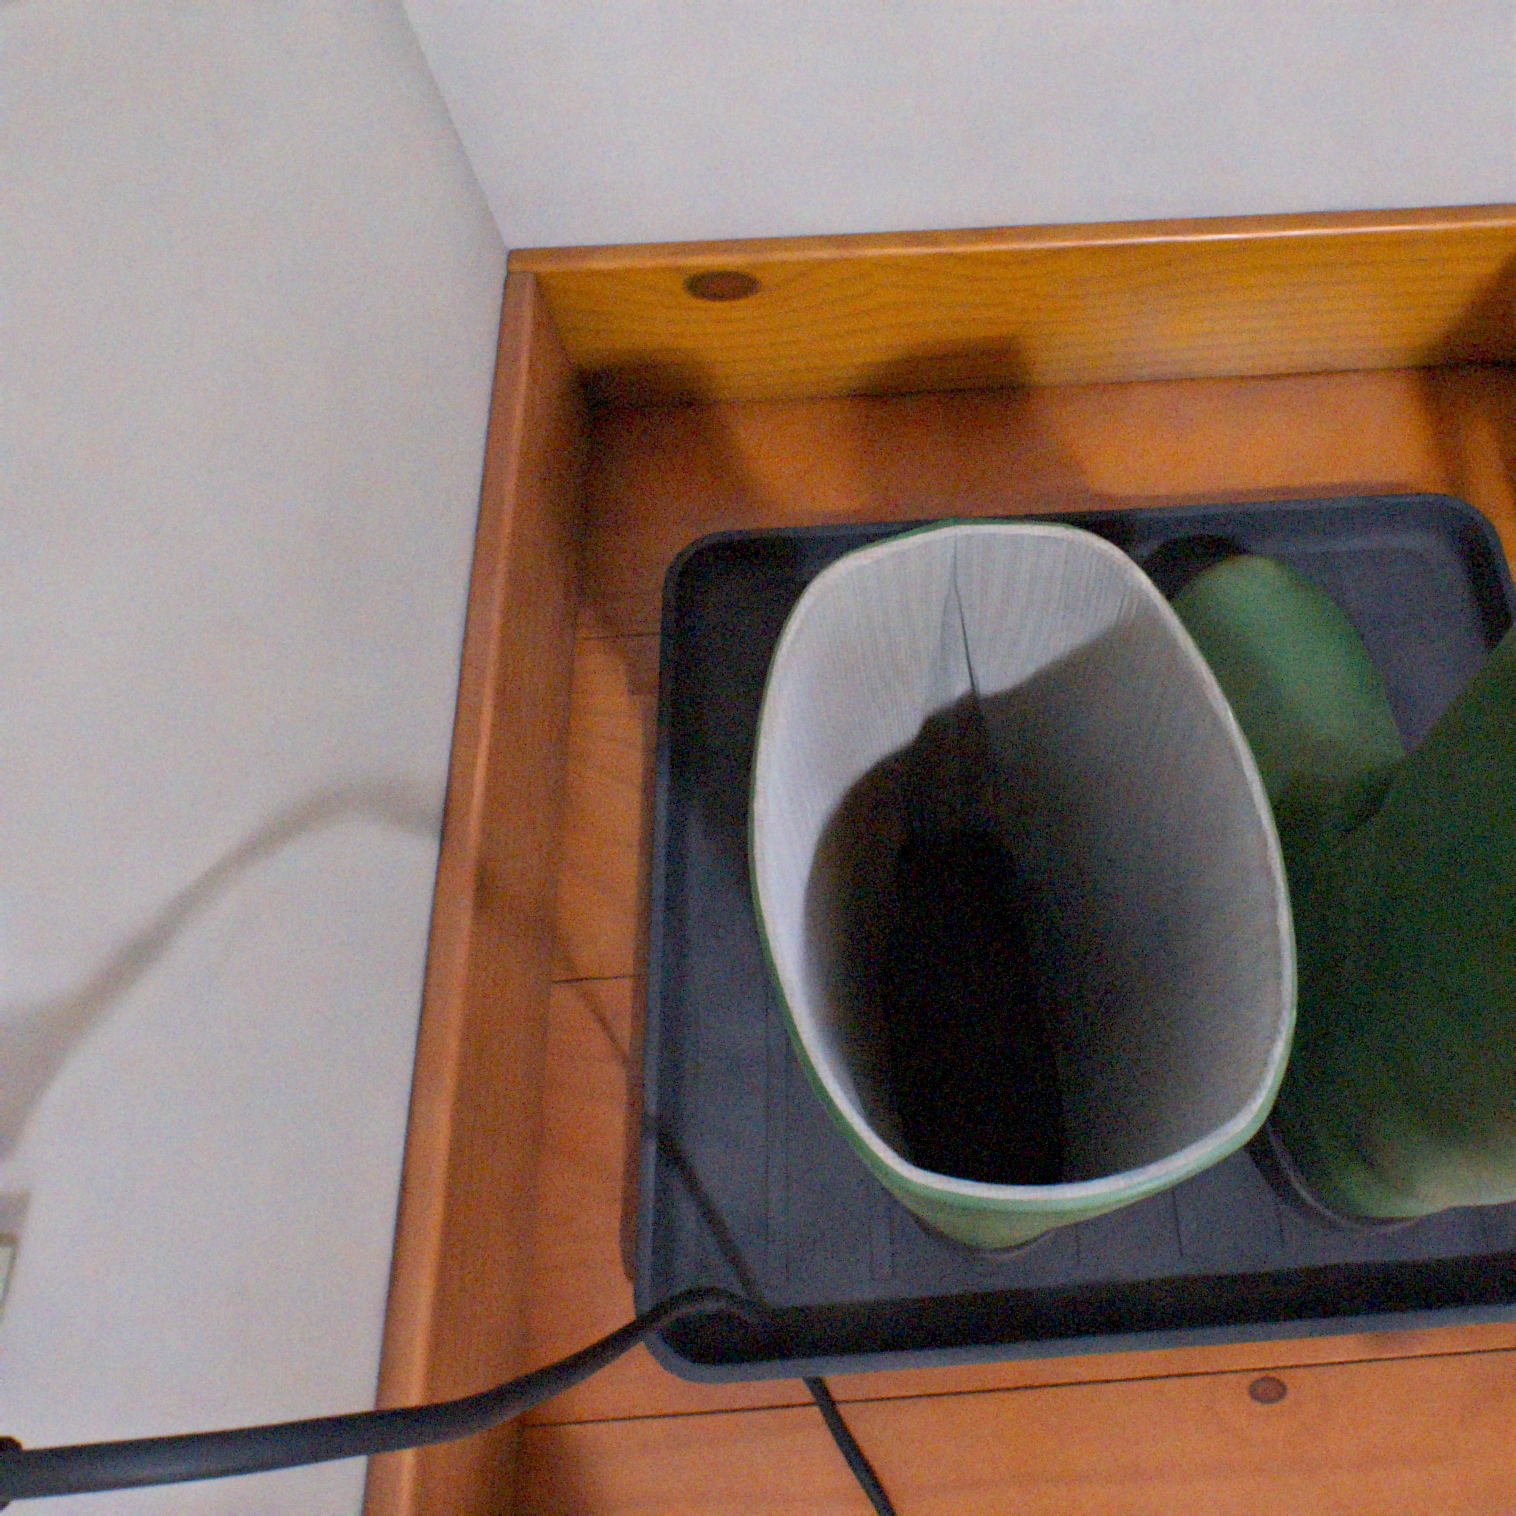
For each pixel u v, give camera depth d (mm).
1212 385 717
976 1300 510
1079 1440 494
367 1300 405
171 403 327
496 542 542
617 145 568
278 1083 359
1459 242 635
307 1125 374
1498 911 274
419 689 477
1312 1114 447
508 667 532
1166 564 660
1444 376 721
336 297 426
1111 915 368
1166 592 623
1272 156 598
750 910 579
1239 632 583
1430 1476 489
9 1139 255
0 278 267
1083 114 570
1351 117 581
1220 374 715
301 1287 365
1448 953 303
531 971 539
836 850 327
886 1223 521
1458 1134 332
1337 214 627
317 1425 180
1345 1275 515
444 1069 448
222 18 363
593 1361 278
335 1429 181
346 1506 384
